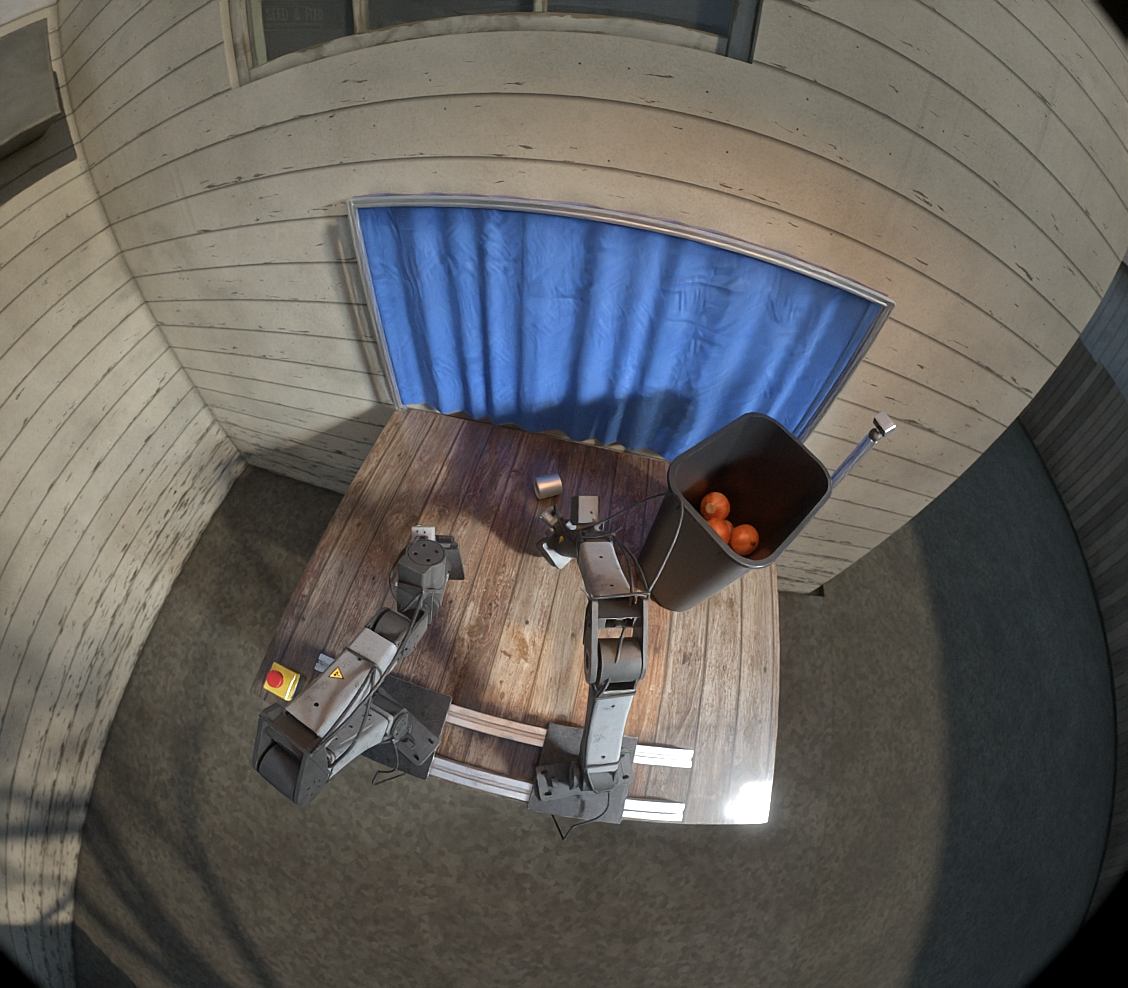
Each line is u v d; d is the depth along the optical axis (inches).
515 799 24.48
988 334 22.41
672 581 31.49
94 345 39.63
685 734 27.82
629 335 35.48
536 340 38.18
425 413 50.03
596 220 26.66
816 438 40.46
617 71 19.59
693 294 31.01
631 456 46.94
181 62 17.75
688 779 25.23
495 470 44.89
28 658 26.00
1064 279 13.25
